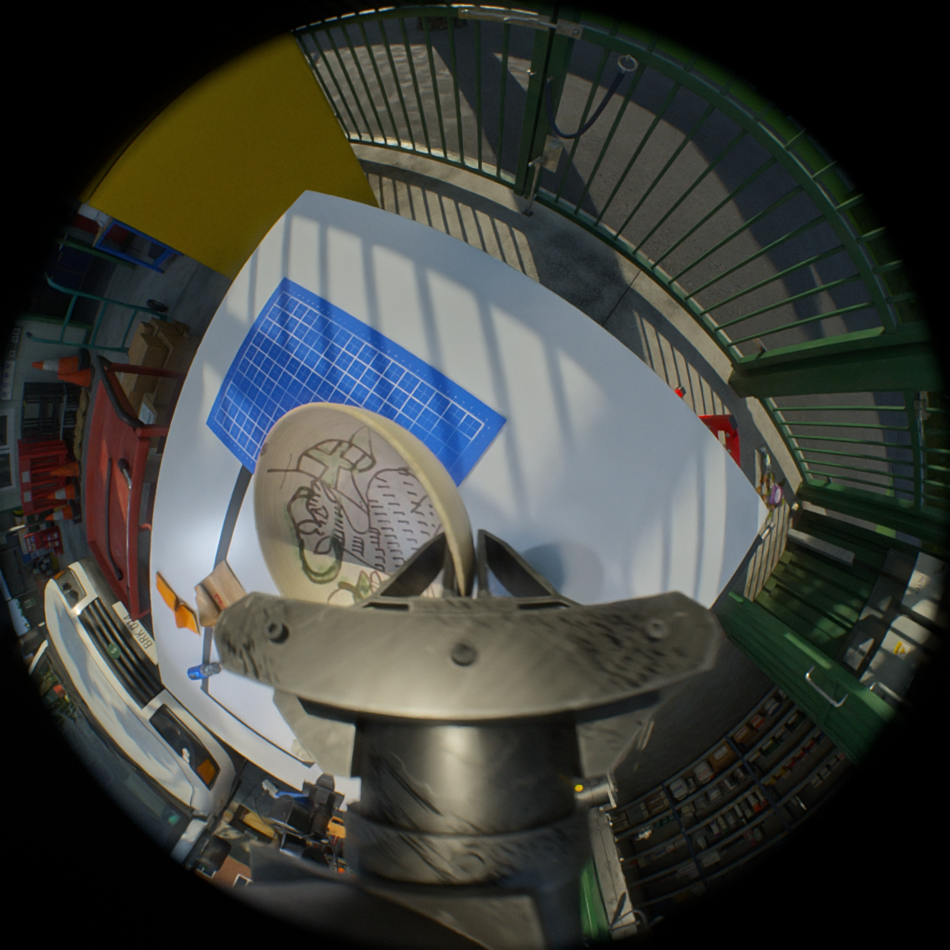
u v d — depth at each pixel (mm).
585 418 383
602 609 53
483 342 372
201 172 313
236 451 400
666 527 402
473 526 408
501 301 363
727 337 1138
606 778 264
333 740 51
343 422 140
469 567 111
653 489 394
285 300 362
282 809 217
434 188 1074
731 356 1047
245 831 2247
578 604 87
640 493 395
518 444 391
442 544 118
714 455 382
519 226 1107
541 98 408
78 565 692
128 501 429
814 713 422
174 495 421
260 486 146
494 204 1088
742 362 1010
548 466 394
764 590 1314
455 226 1116
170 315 1179
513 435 389
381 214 341
